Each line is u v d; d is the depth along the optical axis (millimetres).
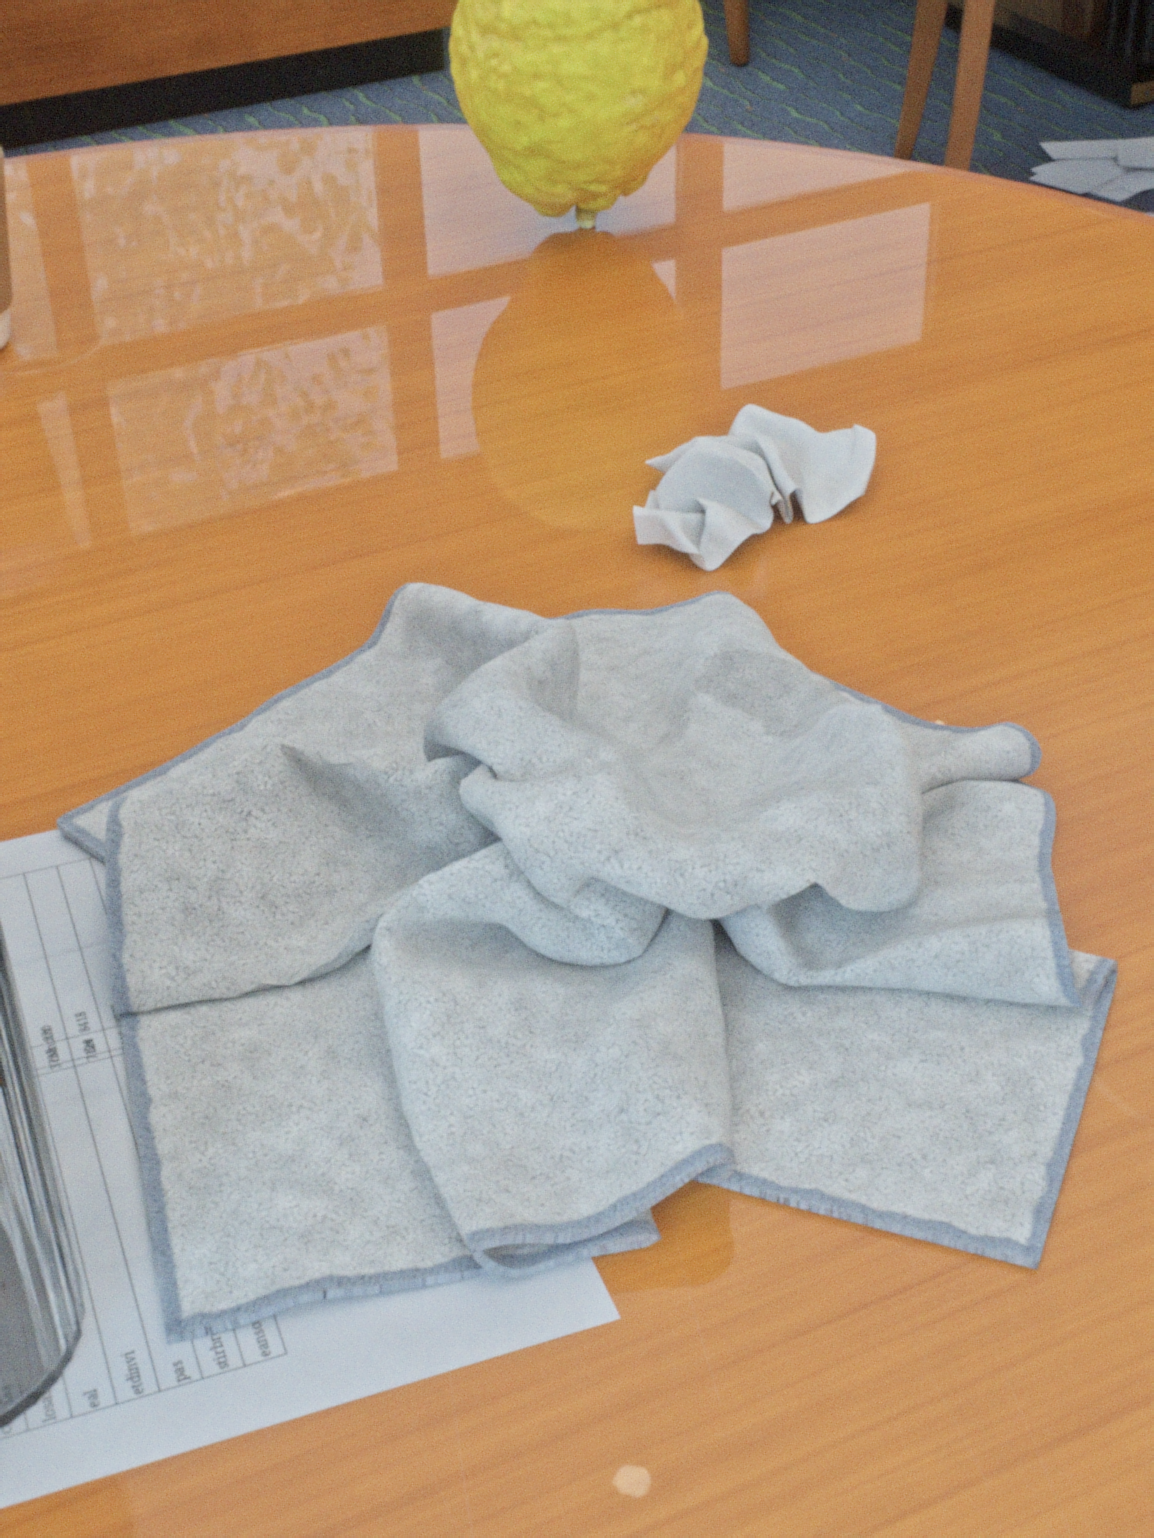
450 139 1018
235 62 3257
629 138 853
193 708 634
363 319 854
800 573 687
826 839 500
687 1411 427
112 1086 506
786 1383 432
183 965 526
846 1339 440
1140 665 639
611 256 899
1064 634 654
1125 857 565
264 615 675
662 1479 414
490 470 749
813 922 537
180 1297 451
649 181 967
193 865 542
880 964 514
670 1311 447
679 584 683
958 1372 433
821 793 512
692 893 492
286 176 985
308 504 733
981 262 883
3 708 637
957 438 759
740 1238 463
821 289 866
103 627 672
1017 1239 457
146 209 956
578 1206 458
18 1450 423
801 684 603
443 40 3587
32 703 638
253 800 552
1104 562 687
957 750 568
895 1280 452
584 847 493
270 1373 437
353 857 554
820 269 882
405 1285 451
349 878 550
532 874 501
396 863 558
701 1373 434
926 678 636
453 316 854
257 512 729
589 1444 421
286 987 528
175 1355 441
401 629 649
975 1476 413
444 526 718
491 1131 475
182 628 670
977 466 742
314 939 536
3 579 698
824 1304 448
